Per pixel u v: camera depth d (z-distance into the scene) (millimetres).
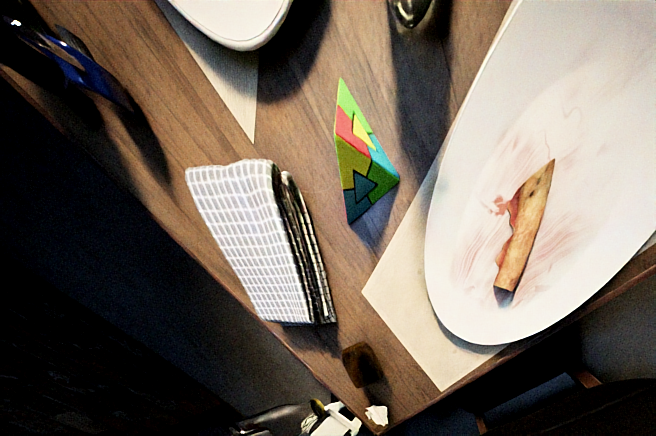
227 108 300
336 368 490
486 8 224
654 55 214
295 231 306
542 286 301
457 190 266
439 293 325
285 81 274
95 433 1407
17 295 1499
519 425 589
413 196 288
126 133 350
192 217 384
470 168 257
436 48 237
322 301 373
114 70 319
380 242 323
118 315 1589
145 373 1678
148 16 287
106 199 1132
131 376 1621
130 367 1639
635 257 277
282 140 298
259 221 301
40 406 1344
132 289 1412
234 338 1426
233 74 285
